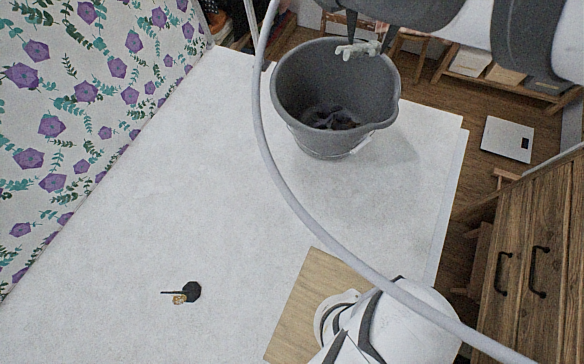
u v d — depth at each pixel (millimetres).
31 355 643
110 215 787
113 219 781
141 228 763
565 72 93
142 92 863
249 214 759
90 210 799
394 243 698
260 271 691
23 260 714
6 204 630
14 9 520
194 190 804
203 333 639
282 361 589
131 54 779
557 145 1627
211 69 1020
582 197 698
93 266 726
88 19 644
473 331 91
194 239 739
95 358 631
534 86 1633
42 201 703
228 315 652
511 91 1687
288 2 1998
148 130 914
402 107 883
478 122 1735
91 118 741
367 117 798
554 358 600
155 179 829
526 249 825
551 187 819
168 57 907
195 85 990
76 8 613
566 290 647
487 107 1780
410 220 721
